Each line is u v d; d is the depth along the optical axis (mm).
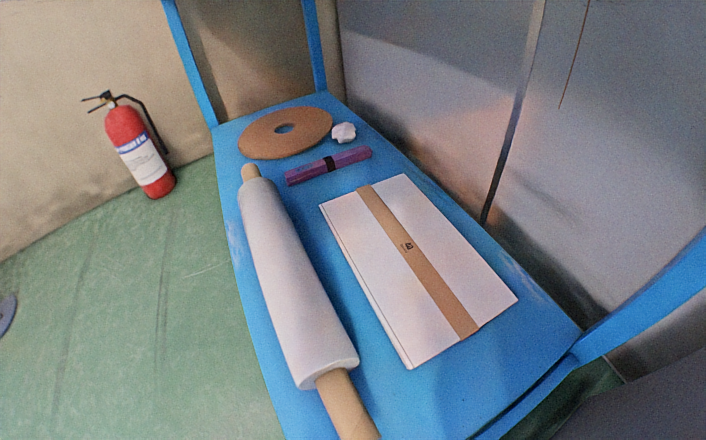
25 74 584
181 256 835
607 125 376
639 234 380
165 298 727
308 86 1292
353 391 339
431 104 816
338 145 856
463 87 665
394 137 1121
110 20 684
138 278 779
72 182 937
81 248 887
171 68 928
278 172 785
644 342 404
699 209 265
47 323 642
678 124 263
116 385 535
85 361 569
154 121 1019
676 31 211
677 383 221
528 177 594
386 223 615
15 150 694
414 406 370
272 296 419
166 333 649
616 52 308
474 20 531
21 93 608
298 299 402
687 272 198
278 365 425
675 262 217
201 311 697
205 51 959
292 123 957
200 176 1138
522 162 594
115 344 616
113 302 714
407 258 548
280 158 834
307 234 619
